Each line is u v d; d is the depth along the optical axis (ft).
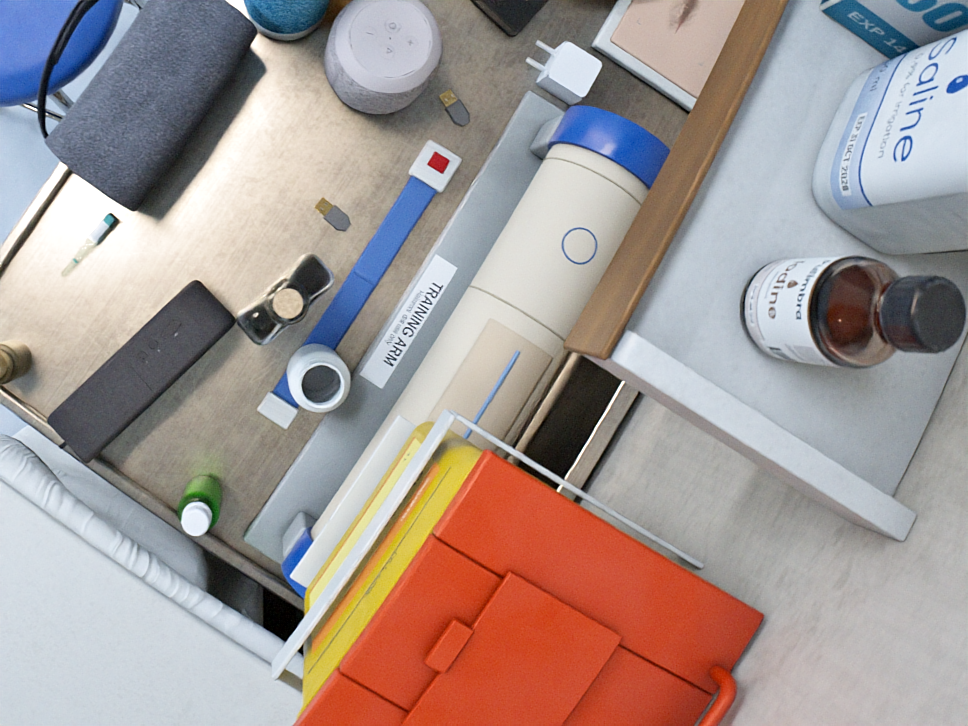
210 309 2.182
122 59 2.212
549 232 1.983
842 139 1.056
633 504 1.677
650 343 1.014
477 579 1.116
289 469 2.209
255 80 2.491
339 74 2.215
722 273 1.090
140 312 2.352
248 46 2.299
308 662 1.280
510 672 1.067
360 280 2.343
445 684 1.068
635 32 2.422
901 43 1.093
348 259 2.362
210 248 2.385
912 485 0.979
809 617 1.001
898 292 0.787
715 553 1.312
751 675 1.025
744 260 1.092
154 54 2.203
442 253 2.306
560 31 2.486
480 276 2.062
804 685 0.917
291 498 2.173
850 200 1.010
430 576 1.120
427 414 1.913
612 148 1.996
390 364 2.243
